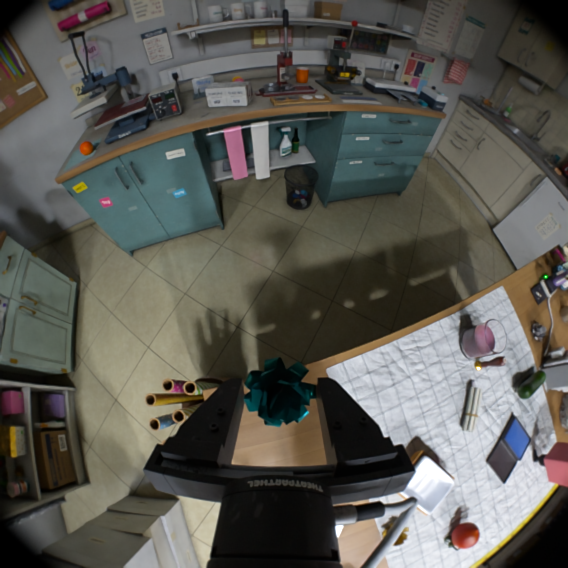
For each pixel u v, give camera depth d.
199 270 1.538
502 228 1.561
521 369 0.378
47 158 1.058
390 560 0.215
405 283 1.481
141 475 0.915
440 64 1.161
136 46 0.758
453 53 1.044
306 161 1.654
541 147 1.134
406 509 0.066
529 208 1.214
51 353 0.971
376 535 0.252
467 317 0.455
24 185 1.101
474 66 1.127
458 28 0.836
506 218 1.486
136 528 0.532
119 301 1.430
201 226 1.557
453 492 0.273
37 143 0.923
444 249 1.616
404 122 1.083
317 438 0.360
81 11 0.425
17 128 0.749
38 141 0.917
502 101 1.227
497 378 0.379
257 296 1.450
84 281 1.505
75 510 0.702
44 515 0.542
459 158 1.839
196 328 1.354
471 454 0.307
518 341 0.413
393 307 1.403
